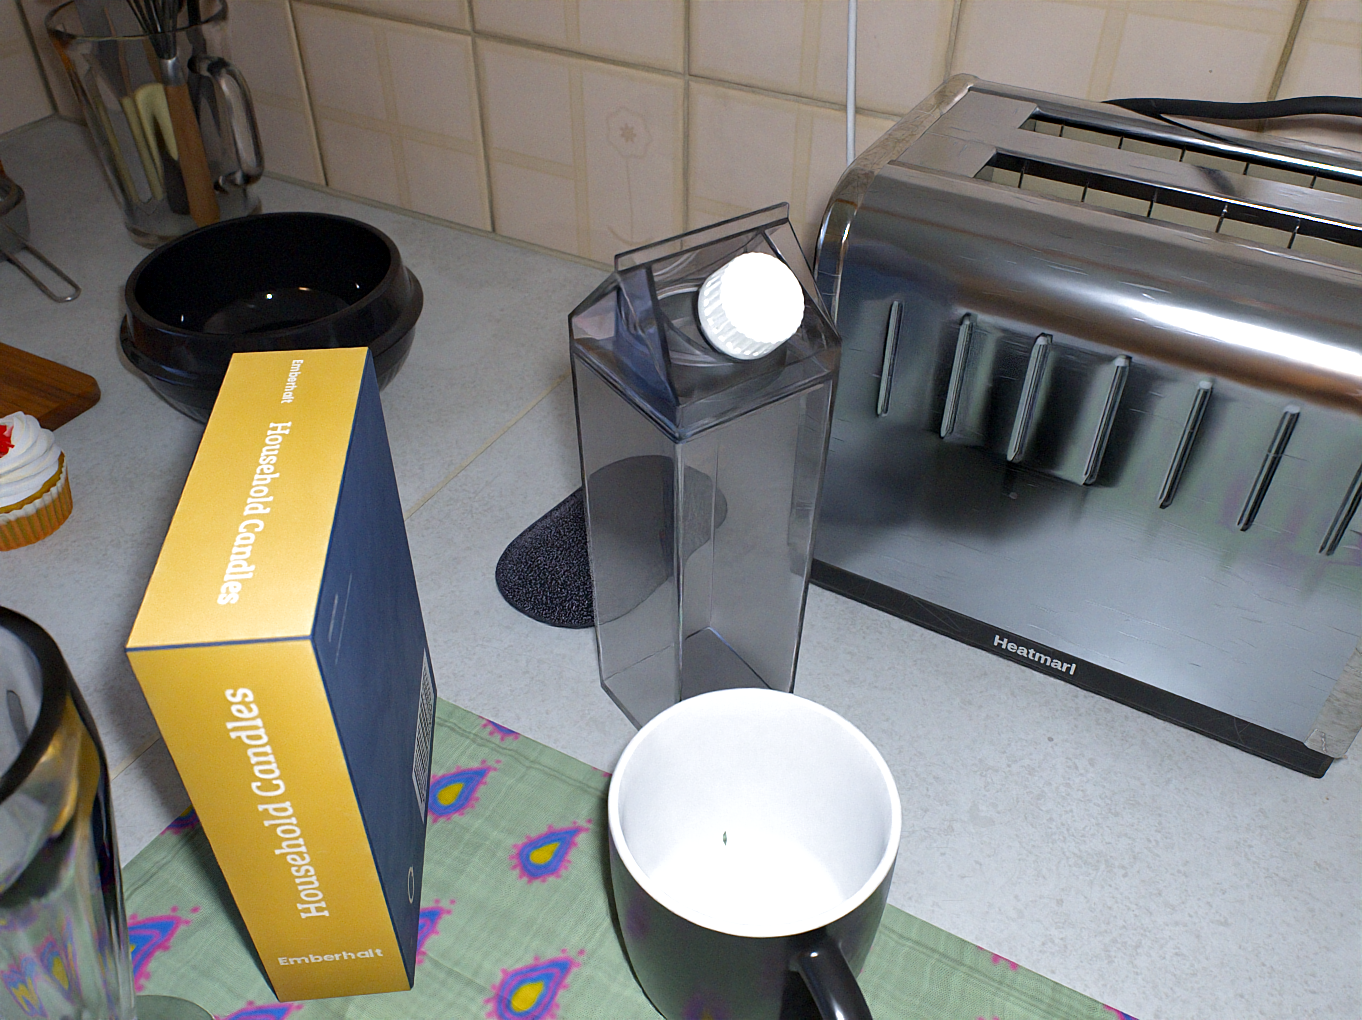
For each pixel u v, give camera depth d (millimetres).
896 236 427
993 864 437
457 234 834
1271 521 408
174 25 715
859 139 653
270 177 905
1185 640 455
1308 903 426
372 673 356
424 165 825
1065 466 438
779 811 417
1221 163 472
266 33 826
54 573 556
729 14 648
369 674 351
